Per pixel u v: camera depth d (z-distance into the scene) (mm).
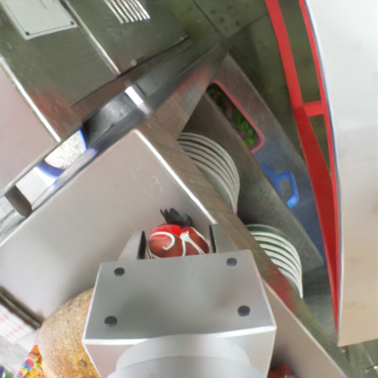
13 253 348
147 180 254
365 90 152
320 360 342
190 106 351
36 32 279
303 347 331
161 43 561
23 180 1287
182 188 251
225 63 743
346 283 222
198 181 270
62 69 298
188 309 147
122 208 274
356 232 198
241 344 135
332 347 360
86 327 139
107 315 146
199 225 266
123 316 145
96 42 370
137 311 148
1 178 289
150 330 137
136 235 246
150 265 179
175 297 155
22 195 350
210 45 875
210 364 109
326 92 163
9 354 2609
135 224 280
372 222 191
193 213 261
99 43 372
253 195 601
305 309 336
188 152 438
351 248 205
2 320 423
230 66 744
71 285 351
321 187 459
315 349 330
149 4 613
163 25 623
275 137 813
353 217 193
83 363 273
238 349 132
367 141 166
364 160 172
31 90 243
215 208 272
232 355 125
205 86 435
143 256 233
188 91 370
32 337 469
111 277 171
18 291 393
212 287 159
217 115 536
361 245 202
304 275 669
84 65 334
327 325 523
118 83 381
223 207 285
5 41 232
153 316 144
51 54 292
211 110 534
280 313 305
